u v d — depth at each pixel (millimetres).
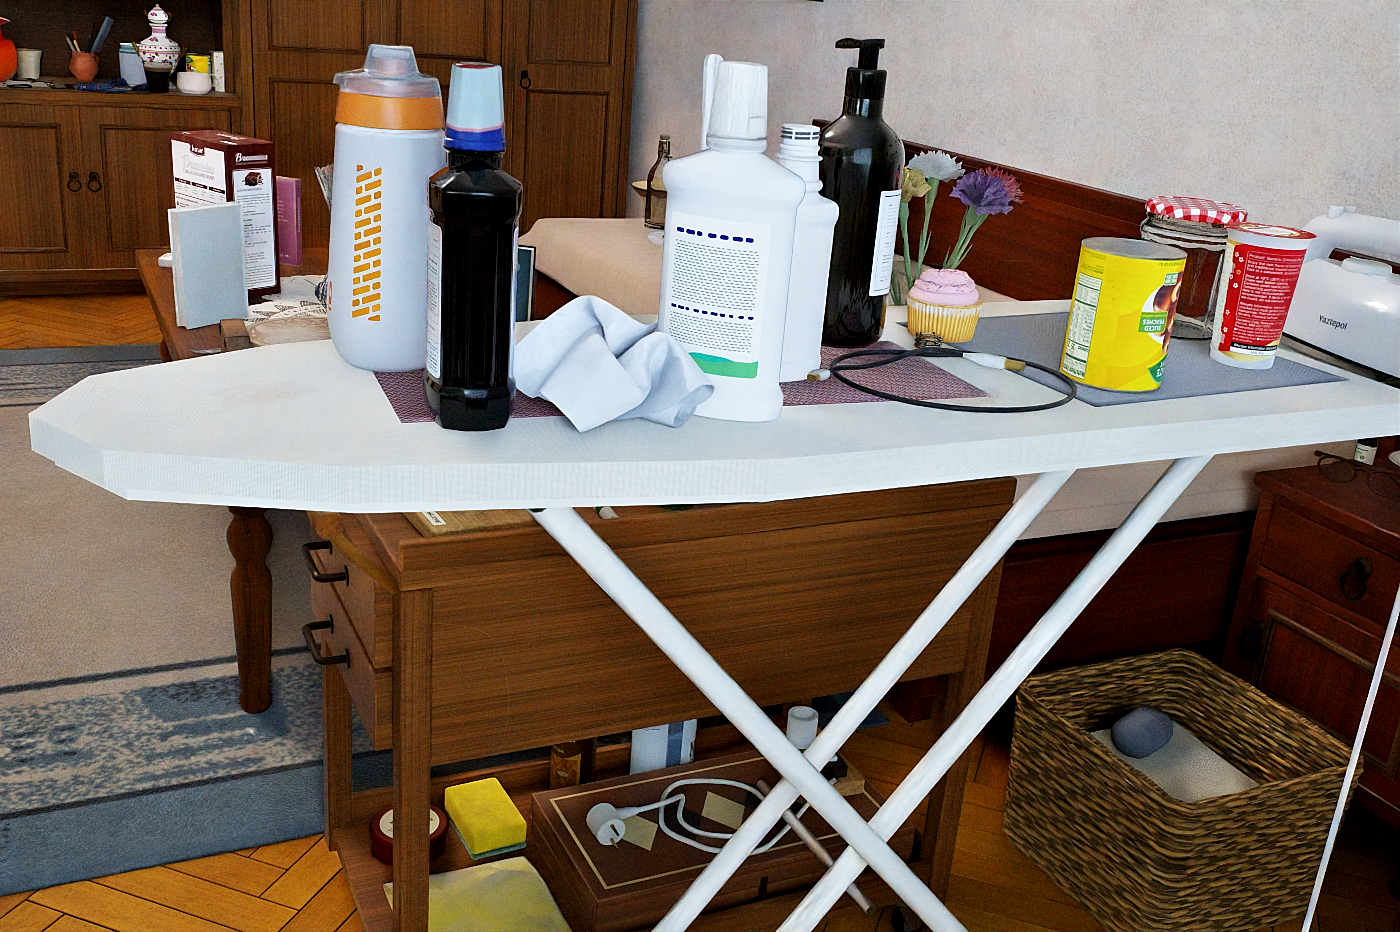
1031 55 2959
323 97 4350
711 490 801
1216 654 2484
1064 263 2846
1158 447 944
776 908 1549
